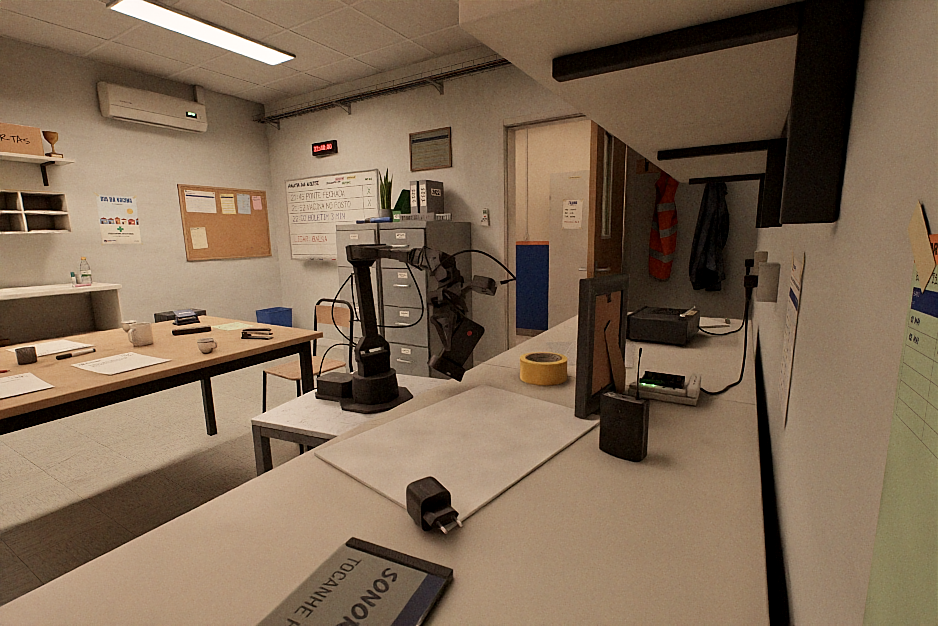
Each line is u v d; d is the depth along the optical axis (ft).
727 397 2.900
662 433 2.403
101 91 12.177
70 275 12.122
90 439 9.282
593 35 1.300
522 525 1.668
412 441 2.334
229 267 15.857
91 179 12.355
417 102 13.056
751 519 1.676
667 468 2.047
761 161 3.784
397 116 13.502
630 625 1.235
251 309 16.689
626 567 1.449
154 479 7.674
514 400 2.880
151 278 13.789
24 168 11.201
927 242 0.566
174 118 13.430
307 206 16.102
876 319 0.768
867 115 0.952
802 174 1.176
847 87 1.104
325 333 16.766
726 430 2.423
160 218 13.878
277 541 1.606
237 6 9.575
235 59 12.383
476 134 12.234
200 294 15.075
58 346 6.718
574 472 2.029
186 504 6.928
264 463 3.938
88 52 11.714
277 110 16.203
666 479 1.957
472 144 12.345
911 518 0.548
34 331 11.483
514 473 2.002
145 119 12.898
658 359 3.790
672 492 1.859
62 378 5.134
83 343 6.896
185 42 11.257
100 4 9.378
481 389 3.097
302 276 16.934
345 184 14.974
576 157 15.761
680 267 10.119
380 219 12.206
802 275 1.766
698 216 9.383
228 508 1.810
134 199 13.251
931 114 0.604
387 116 13.696
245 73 13.446
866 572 0.707
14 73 10.927
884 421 0.684
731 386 3.094
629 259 10.629
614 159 9.116
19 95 11.029
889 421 0.663
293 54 12.075
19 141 10.469
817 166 1.158
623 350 2.995
